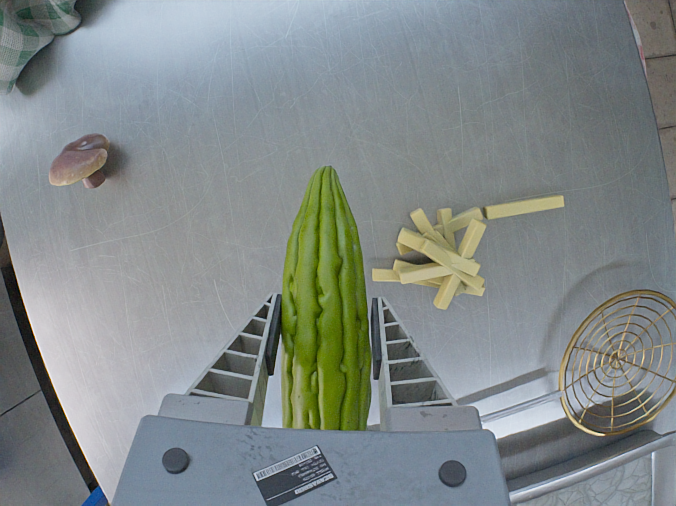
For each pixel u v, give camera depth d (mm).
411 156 287
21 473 981
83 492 1204
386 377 124
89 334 314
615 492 316
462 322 302
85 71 284
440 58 277
